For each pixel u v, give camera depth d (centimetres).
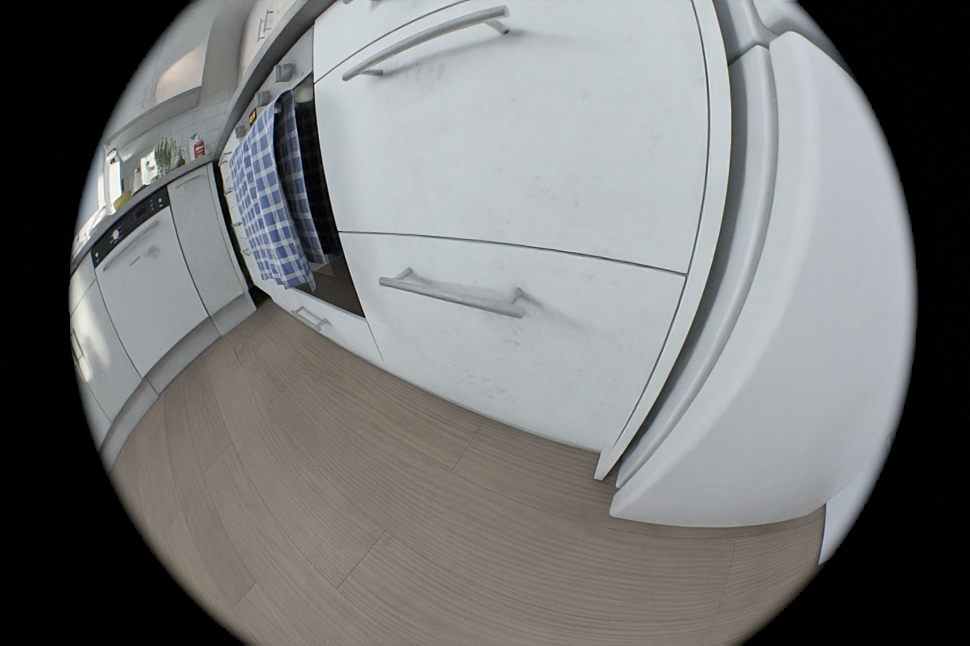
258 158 30.2
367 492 43.0
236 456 42.0
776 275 9.9
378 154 28.3
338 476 45.3
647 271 21.6
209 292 78.8
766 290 11.0
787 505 13.1
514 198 24.1
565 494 42.4
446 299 29.0
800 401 10.0
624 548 29.8
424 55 19.0
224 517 24.3
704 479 19.2
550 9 12.5
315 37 20.6
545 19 13.3
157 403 43.3
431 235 31.2
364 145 28.4
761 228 12.5
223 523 22.6
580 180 20.5
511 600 24.4
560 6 12.0
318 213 40.7
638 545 29.5
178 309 61.6
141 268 37.3
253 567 17.0
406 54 19.5
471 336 37.2
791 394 10.5
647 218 19.3
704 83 10.9
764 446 13.5
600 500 39.9
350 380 71.4
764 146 9.6
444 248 31.3
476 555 32.8
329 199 37.4
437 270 33.7
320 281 53.4
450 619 20.7
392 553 31.9
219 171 79.0
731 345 15.3
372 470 47.8
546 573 28.6
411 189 28.9
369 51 20.4
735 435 14.9
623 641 11.5
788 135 6.2
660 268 21.5
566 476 45.8
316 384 69.5
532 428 54.8
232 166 40.7
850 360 5.7
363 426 58.0
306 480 42.6
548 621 19.6
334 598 19.6
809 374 9.1
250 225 47.8
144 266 39.1
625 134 16.7
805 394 9.6
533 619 20.4
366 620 17.2
